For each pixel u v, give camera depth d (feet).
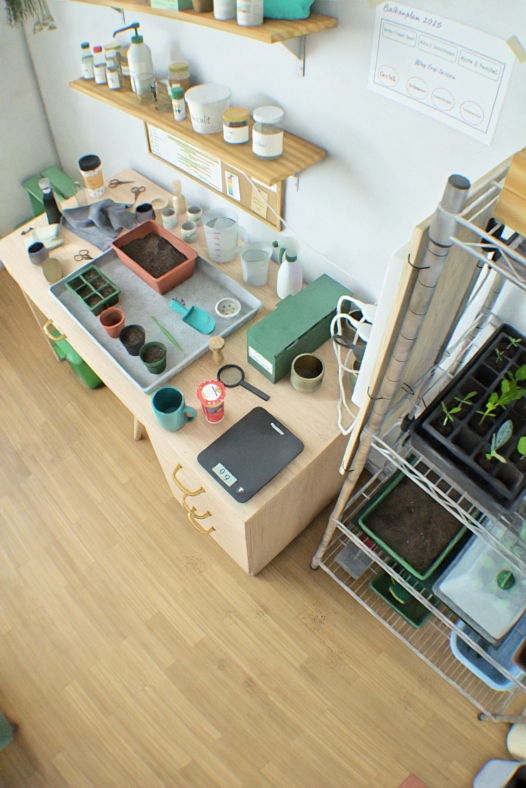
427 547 3.875
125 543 6.062
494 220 2.161
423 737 4.641
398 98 2.940
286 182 4.370
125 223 5.558
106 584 5.769
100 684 5.085
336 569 5.368
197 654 5.309
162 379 4.260
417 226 1.715
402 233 3.722
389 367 2.360
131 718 4.871
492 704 4.769
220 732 4.796
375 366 2.439
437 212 1.594
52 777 4.406
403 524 3.995
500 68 2.268
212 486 3.872
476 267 2.419
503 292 3.299
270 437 4.030
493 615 3.519
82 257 5.337
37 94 7.133
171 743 4.716
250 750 4.672
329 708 4.919
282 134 3.482
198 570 5.871
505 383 2.542
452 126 2.781
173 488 5.698
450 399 2.809
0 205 8.053
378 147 3.354
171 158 5.490
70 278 5.028
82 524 6.198
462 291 2.747
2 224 8.337
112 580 5.798
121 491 6.451
